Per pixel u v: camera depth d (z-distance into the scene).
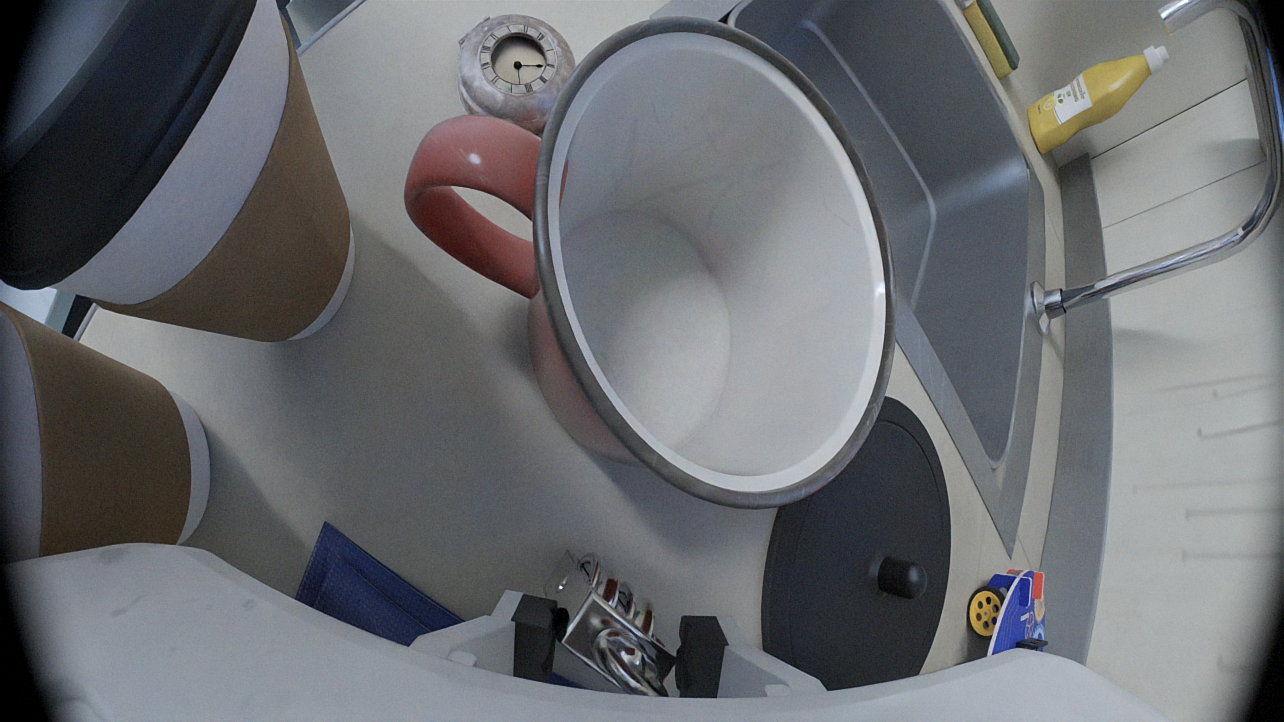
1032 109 0.416
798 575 0.154
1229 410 0.143
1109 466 0.235
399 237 0.124
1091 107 0.323
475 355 0.129
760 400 0.125
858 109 0.465
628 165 0.126
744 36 0.084
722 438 0.126
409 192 0.072
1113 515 0.220
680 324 0.154
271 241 0.060
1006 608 0.171
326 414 0.108
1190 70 0.226
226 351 0.096
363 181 0.122
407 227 0.126
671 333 0.152
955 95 0.396
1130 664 0.149
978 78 0.364
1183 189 0.243
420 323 0.124
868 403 0.083
